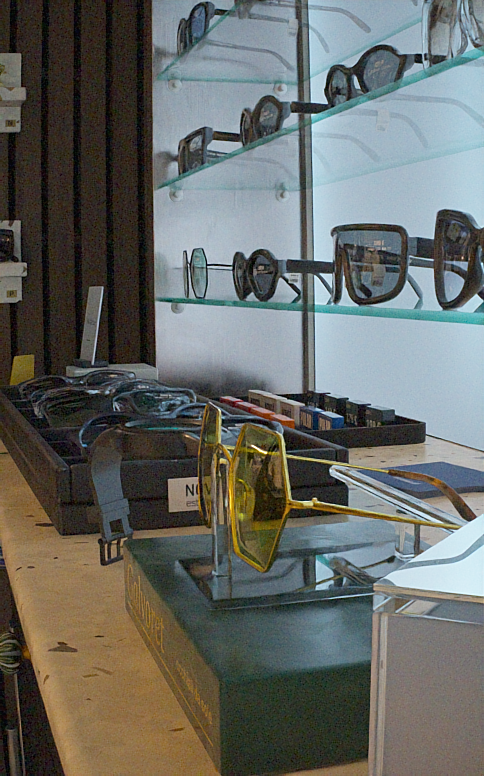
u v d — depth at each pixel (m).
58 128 1.590
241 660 0.313
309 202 1.290
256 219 1.287
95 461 0.546
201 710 0.323
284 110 0.871
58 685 0.384
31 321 1.600
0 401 0.994
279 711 0.303
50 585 0.519
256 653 0.319
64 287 1.614
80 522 0.625
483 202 0.883
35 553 0.583
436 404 0.990
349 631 0.337
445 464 0.824
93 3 1.591
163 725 0.347
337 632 0.337
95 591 0.509
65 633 0.445
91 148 1.610
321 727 0.307
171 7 1.238
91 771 0.310
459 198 0.925
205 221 1.271
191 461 0.643
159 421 0.551
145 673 0.397
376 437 0.945
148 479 0.635
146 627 0.418
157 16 1.234
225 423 0.711
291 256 1.303
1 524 0.665
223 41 1.259
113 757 0.321
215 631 0.341
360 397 1.171
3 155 1.566
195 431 0.511
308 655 0.316
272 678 0.301
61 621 0.462
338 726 0.308
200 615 0.358
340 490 0.673
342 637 0.332
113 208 1.629
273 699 0.302
